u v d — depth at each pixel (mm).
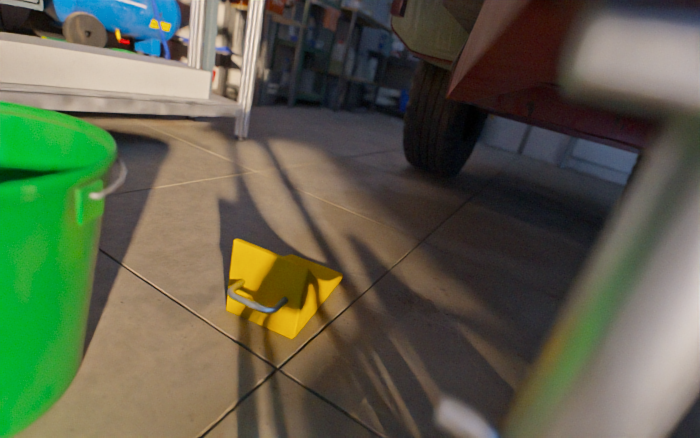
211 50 1743
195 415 381
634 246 102
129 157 1036
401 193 1375
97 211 295
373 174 1543
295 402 426
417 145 1603
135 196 818
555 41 151
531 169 3022
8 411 299
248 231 795
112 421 354
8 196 223
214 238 732
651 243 98
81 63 1001
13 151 395
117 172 917
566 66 193
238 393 418
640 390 103
